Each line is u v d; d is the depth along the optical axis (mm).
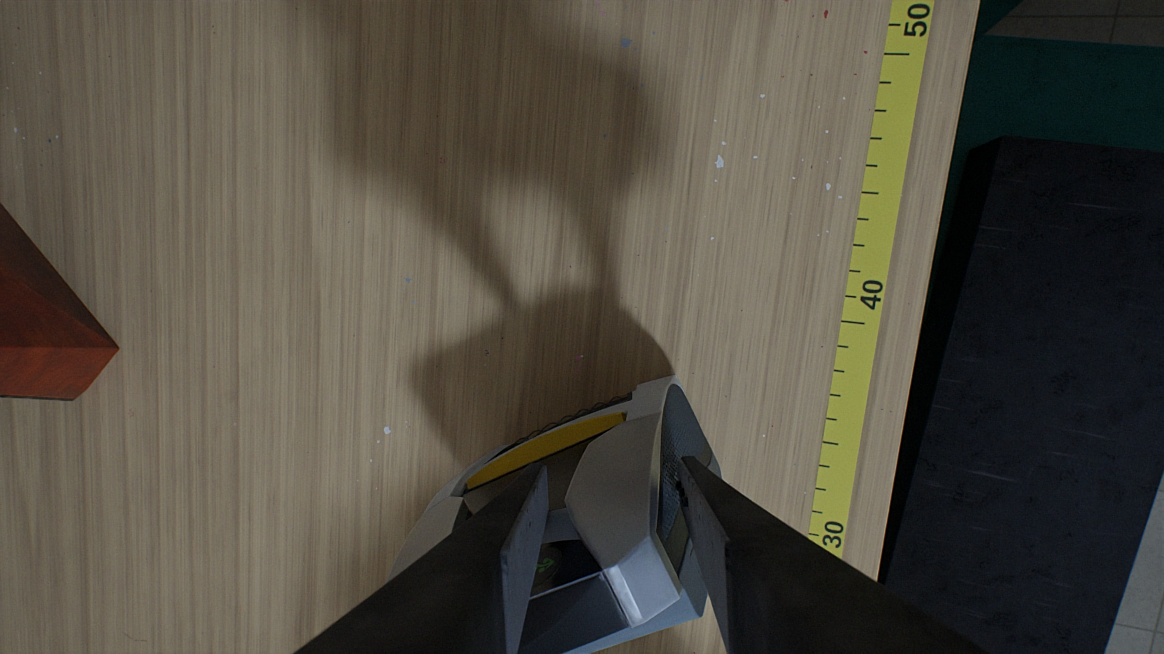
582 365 266
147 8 291
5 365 281
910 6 221
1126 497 733
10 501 351
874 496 246
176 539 328
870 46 226
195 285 305
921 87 224
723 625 106
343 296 288
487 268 270
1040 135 791
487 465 220
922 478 781
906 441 828
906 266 233
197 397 314
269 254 294
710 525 114
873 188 232
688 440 206
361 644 70
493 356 275
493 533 107
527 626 144
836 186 235
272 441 307
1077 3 889
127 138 302
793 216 239
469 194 268
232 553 322
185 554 328
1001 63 790
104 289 317
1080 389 729
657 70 244
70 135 310
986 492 766
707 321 252
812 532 253
